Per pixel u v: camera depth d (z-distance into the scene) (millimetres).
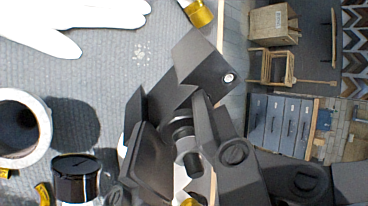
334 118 1655
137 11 152
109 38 144
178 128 86
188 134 87
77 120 134
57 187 78
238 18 1624
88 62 134
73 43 115
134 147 69
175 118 82
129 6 145
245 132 2010
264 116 1709
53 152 118
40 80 103
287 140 1536
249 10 1746
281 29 1473
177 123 84
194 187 270
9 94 61
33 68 96
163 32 187
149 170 68
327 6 1505
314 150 1580
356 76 1410
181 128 85
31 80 97
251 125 1841
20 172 94
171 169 88
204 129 56
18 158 67
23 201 94
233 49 1641
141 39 169
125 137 104
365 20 1203
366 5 1172
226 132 62
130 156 64
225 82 95
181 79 84
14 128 82
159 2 174
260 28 1643
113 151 166
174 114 83
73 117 131
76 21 110
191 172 72
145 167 66
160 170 77
